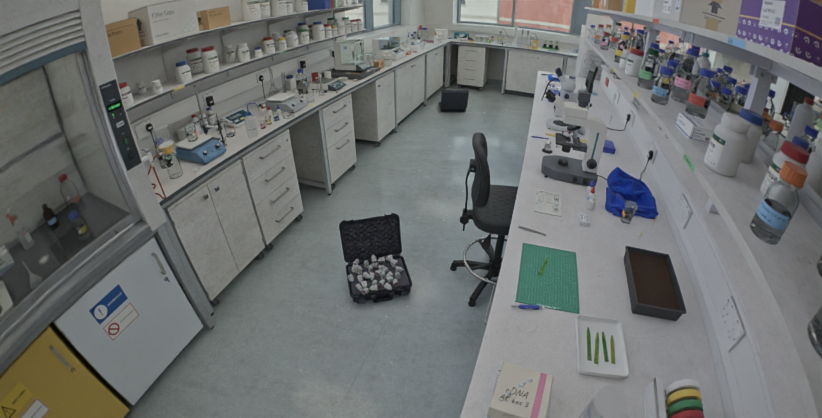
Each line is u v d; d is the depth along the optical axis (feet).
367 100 12.485
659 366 2.593
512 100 19.195
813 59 1.137
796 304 1.027
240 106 9.050
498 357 2.850
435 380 5.583
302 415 4.936
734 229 1.575
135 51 4.742
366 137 13.355
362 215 9.701
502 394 2.382
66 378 3.157
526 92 19.830
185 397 4.898
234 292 7.135
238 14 8.071
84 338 3.542
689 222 3.800
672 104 3.712
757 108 2.624
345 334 6.382
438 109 17.461
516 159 12.724
